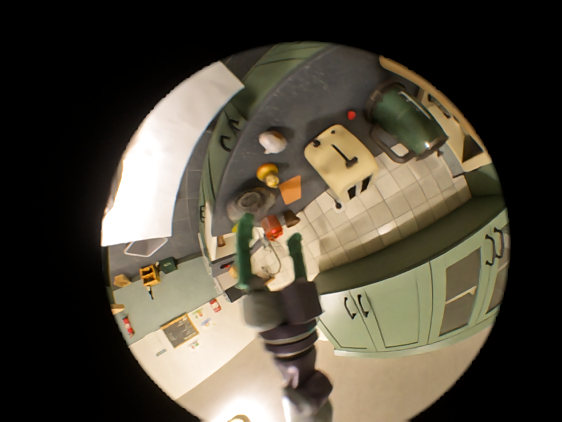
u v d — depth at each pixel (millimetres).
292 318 69
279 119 121
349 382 426
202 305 1360
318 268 854
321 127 175
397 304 300
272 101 76
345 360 708
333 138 181
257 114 91
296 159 272
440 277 180
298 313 67
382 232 534
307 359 61
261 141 139
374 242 576
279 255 1062
